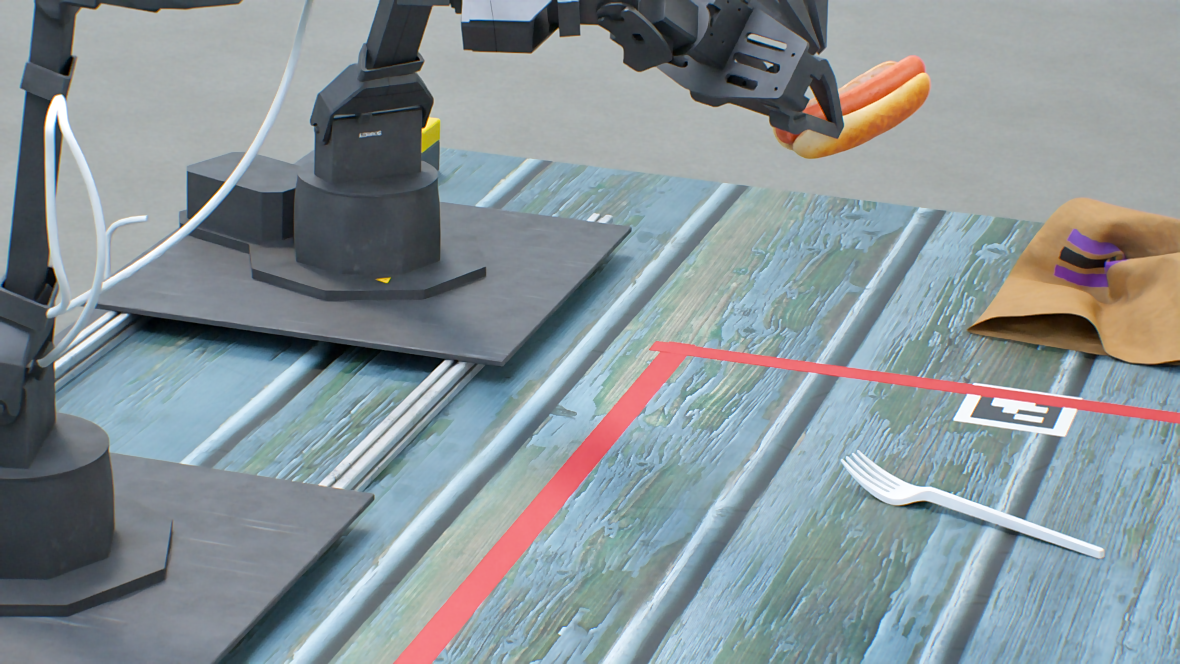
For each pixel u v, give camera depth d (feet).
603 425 8.223
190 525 7.305
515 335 8.589
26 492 6.860
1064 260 9.335
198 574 7.052
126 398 8.278
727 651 6.981
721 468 7.978
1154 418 8.418
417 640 6.973
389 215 8.878
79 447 7.022
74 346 8.462
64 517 6.915
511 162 10.397
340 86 8.824
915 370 8.697
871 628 7.121
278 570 7.088
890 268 9.516
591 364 8.646
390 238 8.898
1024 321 9.073
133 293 8.793
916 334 8.973
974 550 7.554
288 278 8.872
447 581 7.274
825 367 8.690
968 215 10.042
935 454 8.121
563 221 9.548
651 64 6.727
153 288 8.839
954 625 7.152
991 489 7.915
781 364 8.699
